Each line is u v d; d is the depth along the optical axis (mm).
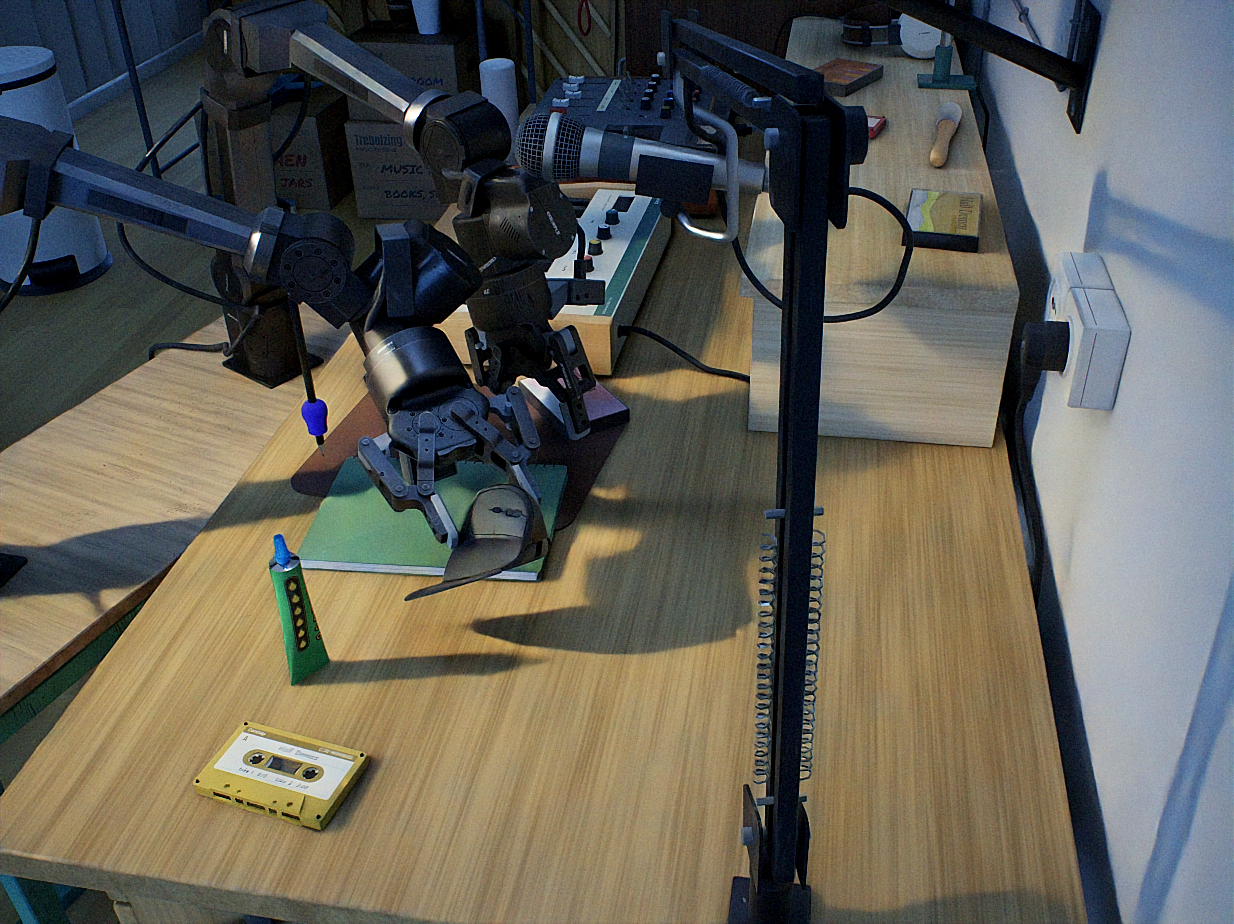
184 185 3874
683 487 1072
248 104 1164
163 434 1252
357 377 1256
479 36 3105
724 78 562
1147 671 701
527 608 938
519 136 879
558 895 715
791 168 445
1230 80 625
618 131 1708
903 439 1124
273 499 1072
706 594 947
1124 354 803
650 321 1347
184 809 776
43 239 3154
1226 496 591
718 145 863
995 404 1086
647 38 1977
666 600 942
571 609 936
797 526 523
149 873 734
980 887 711
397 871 732
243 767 793
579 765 802
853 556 983
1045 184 1148
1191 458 650
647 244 1375
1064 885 710
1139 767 700
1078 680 869
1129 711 731
